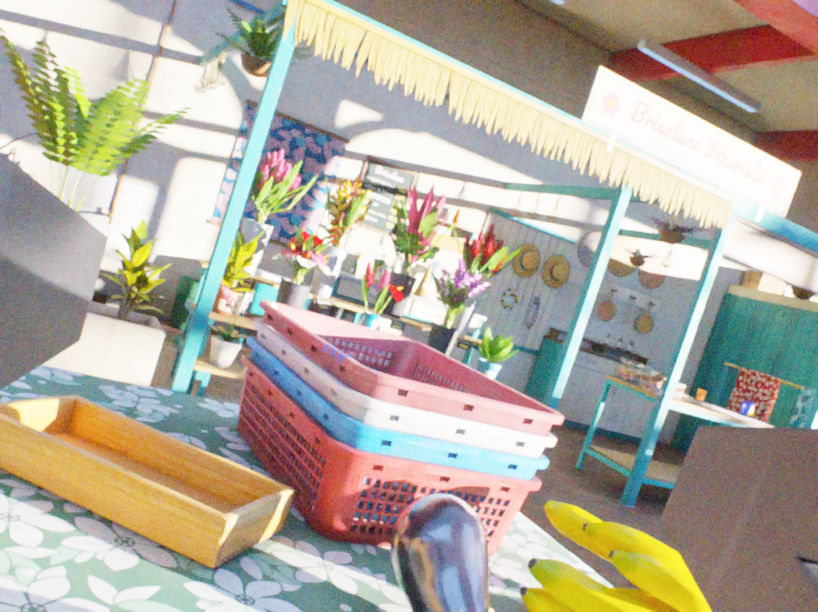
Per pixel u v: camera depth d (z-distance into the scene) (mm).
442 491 921
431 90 4151
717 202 5146
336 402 890
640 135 4791
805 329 8348
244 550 764
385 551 895
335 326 1263
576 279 8455
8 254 54
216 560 707
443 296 5025
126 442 895
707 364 9379
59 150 3828
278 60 3794
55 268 61
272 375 1084
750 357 8867
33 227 56
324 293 4949
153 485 726
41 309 61
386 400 854
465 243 5415
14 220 53
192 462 871
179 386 3897
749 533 61
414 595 703
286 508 839
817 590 52
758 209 5321
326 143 7022
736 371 8985
